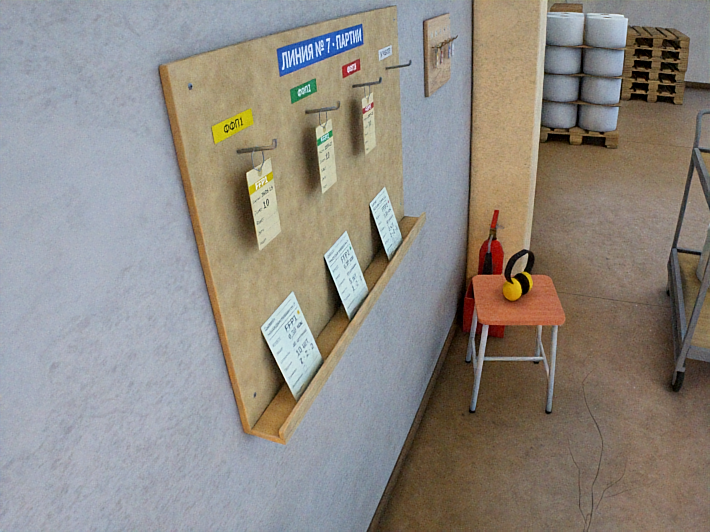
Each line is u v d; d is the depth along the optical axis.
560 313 1.854
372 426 1.458
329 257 0.979
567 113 4.847
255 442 0.840
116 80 0.485
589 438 1.899
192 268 0.638
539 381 2.200
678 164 4.323
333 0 0.892
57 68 0.420
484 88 2.181
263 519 0.899
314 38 0.818
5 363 0.410
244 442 0.807
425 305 1.877
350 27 0.940
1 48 0.368
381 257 1.232
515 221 2.419
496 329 2.469
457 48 1.866
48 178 0.431
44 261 0.438
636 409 1.994
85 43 0.443
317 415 1.072
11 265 0.407
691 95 6.617
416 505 1.730
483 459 1.874
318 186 0.906
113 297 0.522
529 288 1.977
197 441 0.689
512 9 1.980
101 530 0.531
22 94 0.393
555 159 4.581
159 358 0.600
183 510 0.673
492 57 2.105
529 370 2.267
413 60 1.376
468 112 2.203
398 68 1.224
